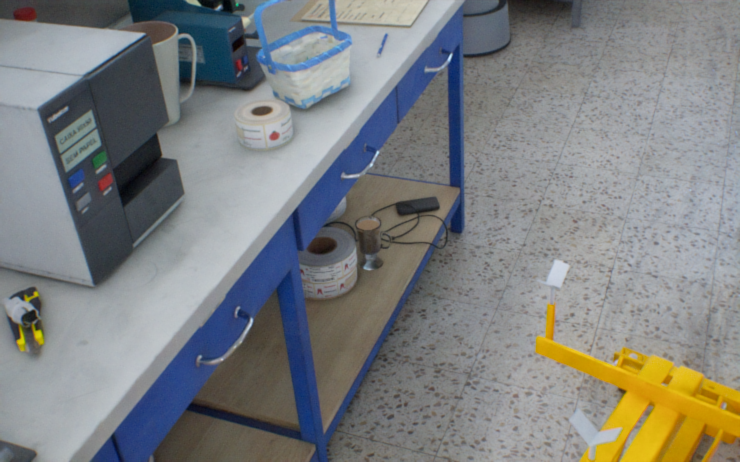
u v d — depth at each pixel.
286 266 1.663
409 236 2.653
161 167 1.489
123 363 1.222
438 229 2.699
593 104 3.698
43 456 1.090
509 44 4.277
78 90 1.245
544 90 3.836
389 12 2.259
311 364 1.887
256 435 2.028
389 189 2.883
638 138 3.436
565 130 3.526
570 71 3.980
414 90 2.218
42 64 1.305
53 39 1.387
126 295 1.351
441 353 2.491
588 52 4.140
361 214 2.770
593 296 2.657
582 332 2.527
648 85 3.813
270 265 1.597
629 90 3.785
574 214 3.027
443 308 2.654
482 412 2.295
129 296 1.348
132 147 1.385
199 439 2.029
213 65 1.925
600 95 3.763
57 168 1.234
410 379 2.412
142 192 1.430
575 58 4.093
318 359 2.228
